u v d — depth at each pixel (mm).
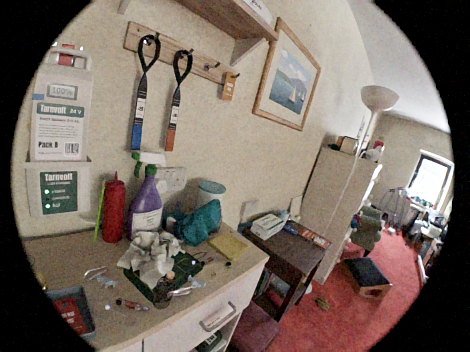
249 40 642
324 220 1746
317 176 1779
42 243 424
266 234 1131
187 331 445
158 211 574
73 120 371
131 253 502
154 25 479
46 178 362
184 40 555
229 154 895
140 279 433
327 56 1249
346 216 1617
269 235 1161
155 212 564
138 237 517
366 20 1339
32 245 401
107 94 468
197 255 571
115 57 447
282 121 1084
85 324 290
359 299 1654
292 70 999
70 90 346
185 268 506
